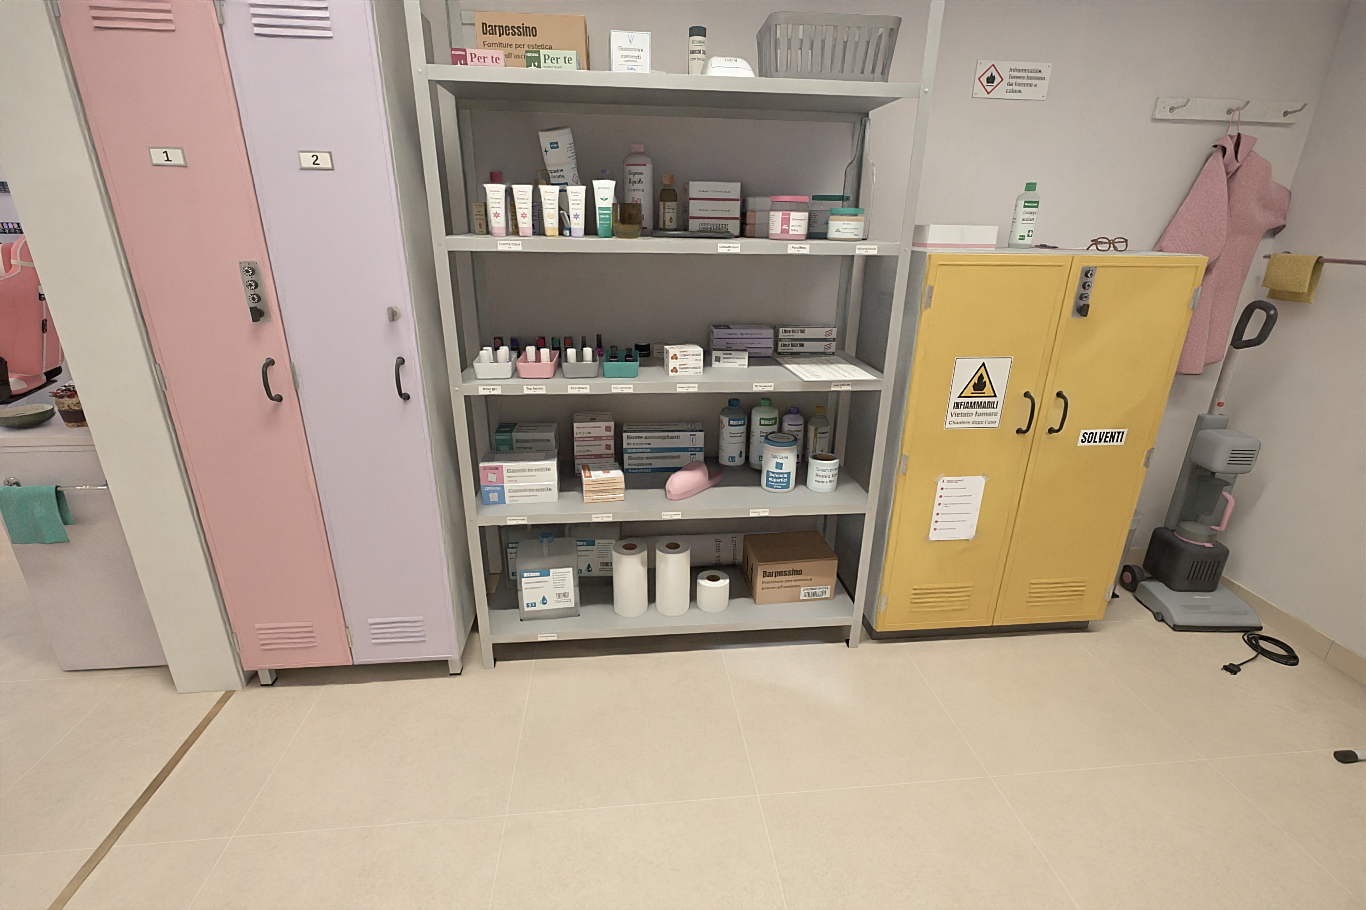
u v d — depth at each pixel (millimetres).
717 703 1851
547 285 2017
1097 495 1981
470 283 1990
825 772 1626
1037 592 2091
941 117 1965
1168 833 1478
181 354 1507
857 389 1783
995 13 1879
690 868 1380
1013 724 1792
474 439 2149
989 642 2141
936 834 1466
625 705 1838
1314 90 2055
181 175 1378
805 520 2419
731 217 1855
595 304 2053
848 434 2285
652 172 1844
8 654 2005
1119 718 1820
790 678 1957
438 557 1764
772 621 2032
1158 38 1950
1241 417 2348
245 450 1603
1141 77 1985
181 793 1538
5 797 1519
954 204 2062
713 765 1641
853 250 1646
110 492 1746
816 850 1424
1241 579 2363
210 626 1788
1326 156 2048
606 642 2108
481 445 2180
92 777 1577
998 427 1860
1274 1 1948
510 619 2017
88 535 1782
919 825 1488
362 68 1344
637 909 1297
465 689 1889
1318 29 1990
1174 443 2471
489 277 1990
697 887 1341
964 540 1988
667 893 1329
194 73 1317
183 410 1552
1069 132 2020
